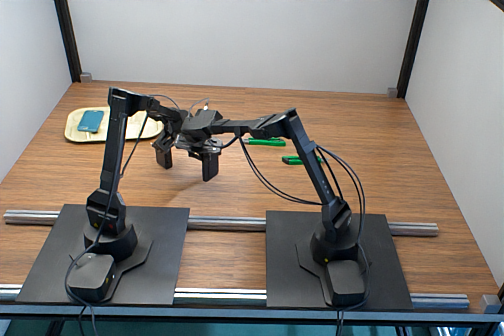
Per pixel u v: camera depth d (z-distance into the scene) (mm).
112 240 1234
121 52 2121
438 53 1863
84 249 1304
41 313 1241
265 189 1641
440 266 1408
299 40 2110
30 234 1398
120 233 1256
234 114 2034
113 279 1228
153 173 1670
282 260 1333
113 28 2054
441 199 1664
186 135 1388
